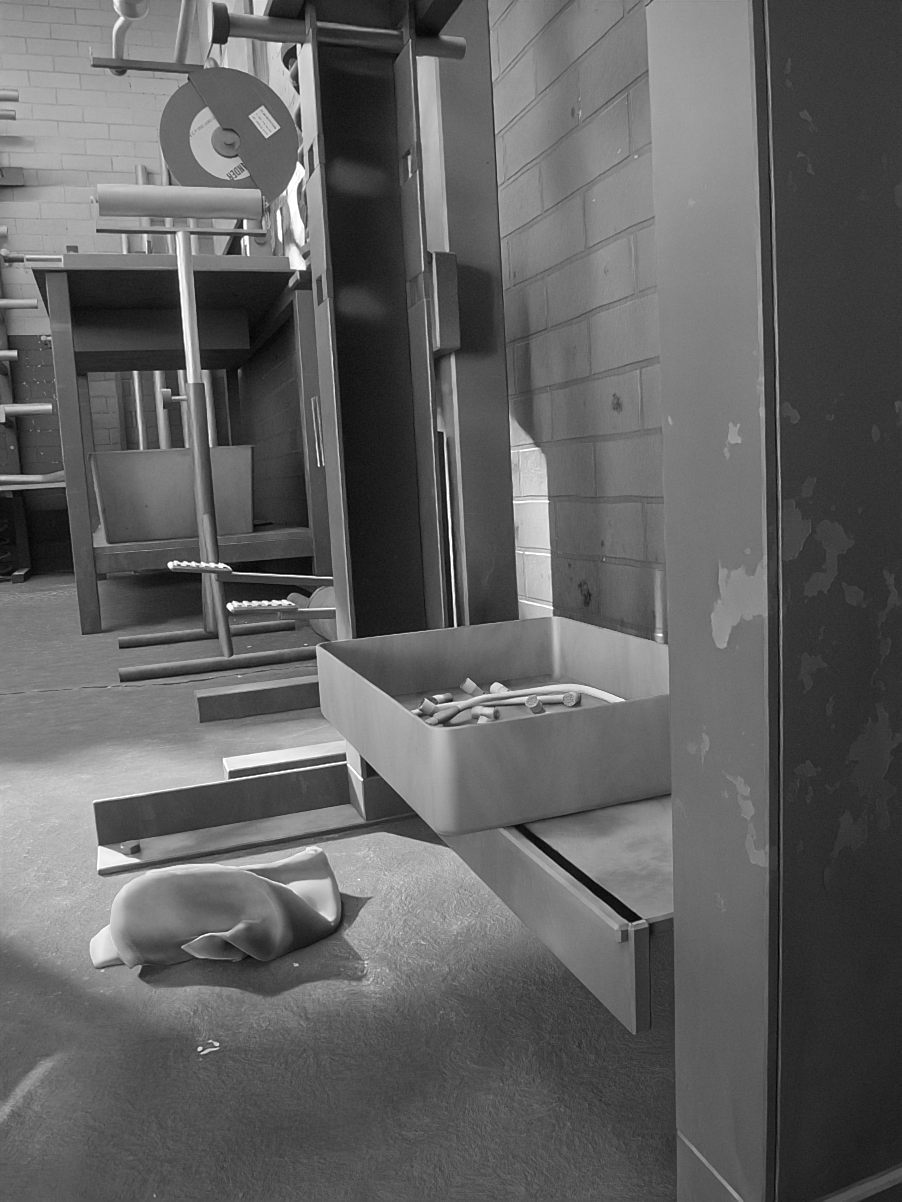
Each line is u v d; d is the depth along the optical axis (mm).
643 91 958
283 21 816
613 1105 481
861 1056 344
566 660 802
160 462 2410
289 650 1777
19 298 4170
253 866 753
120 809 876
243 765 994
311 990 612
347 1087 509
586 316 1122
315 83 812
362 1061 532
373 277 903
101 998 612
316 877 752
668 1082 497
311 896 726
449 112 1170
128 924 654
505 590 1267
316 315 885
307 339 2411
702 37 304
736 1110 347
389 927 695
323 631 1891
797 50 288
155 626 2373
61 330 2202
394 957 650
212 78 2364
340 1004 593
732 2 288
